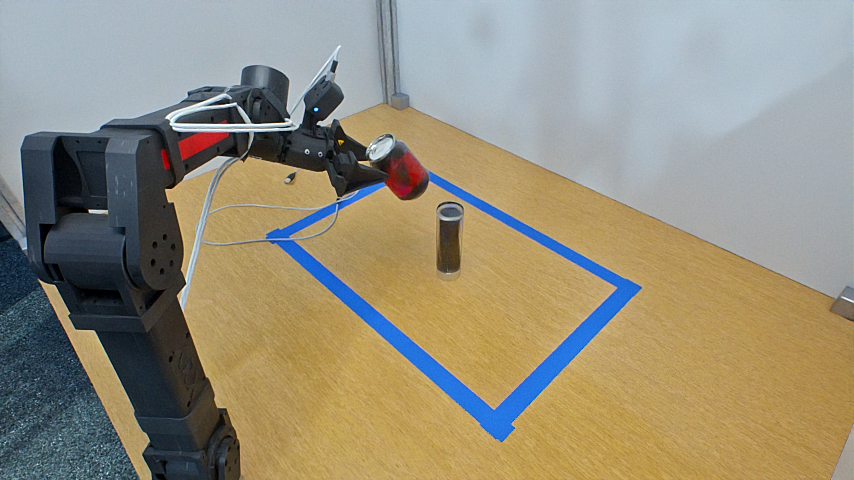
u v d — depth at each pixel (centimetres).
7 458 136.8
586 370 73.7
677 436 65.7
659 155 95.0
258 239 98.2
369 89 140.6
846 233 78.7
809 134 76.1
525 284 87.7
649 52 87.5
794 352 76.0
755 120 80.4
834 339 77.9
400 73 140.4
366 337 78.9
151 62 98.5
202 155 46.2
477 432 66.3
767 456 63.7
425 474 62.1
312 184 113.2
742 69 78.5
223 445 51.6
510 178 114.3
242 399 70.6
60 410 147.6
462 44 118.4
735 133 83.5
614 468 62.5
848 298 79.6
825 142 75.1
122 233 35.7
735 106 81.6
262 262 92.9
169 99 104.0
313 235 98.4
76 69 90.6
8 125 87.6
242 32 108.1
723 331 79.2
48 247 35.6
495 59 113.2
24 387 153.9
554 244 96.0
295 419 68.1
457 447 64.8
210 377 73.5
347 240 97.6
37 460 136.1
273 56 115.7
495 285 87.6
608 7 89.2
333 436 66.1
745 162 84.5
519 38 105.9
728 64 79.6
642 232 98.6
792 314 81.8
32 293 184.8
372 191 110.7
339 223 101.9
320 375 73.5
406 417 68.1
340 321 81.5
